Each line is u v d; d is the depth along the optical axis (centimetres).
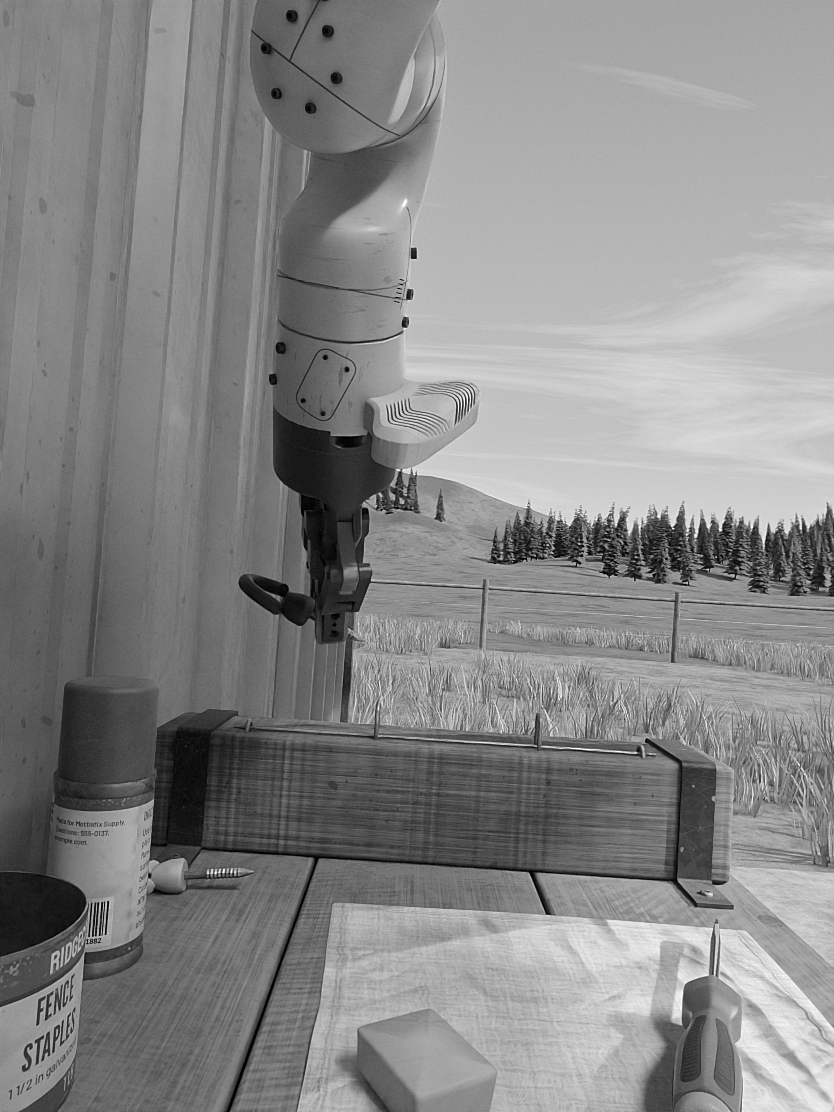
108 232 61.7
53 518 56.5
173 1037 35.3
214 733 59.9
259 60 31.8
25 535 52.6
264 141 101.8
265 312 122.2
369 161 38.8
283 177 129.9
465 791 59.3
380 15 30.0
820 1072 35.6
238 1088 32.3
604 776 59.3
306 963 42.9
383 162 38.6
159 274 68.7
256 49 31.8
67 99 54.5
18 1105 27.9
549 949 46.3
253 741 59.5
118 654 66.7
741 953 47.5
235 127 98.6
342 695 308.0
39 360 53.0
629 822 59.2
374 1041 32.2
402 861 59.3
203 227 88.1
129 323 67.1
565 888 56.5
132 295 67.3
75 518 59.1
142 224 67.7
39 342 52.8
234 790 59.4
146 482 68.1
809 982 44.5
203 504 95.7
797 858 333.6
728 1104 29.3
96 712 40.3
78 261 57.8
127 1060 33.4
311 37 30.5
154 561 69.6
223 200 95.6
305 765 59.4
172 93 69.2
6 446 48.6
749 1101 33.2
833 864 328.7
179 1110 30.5
